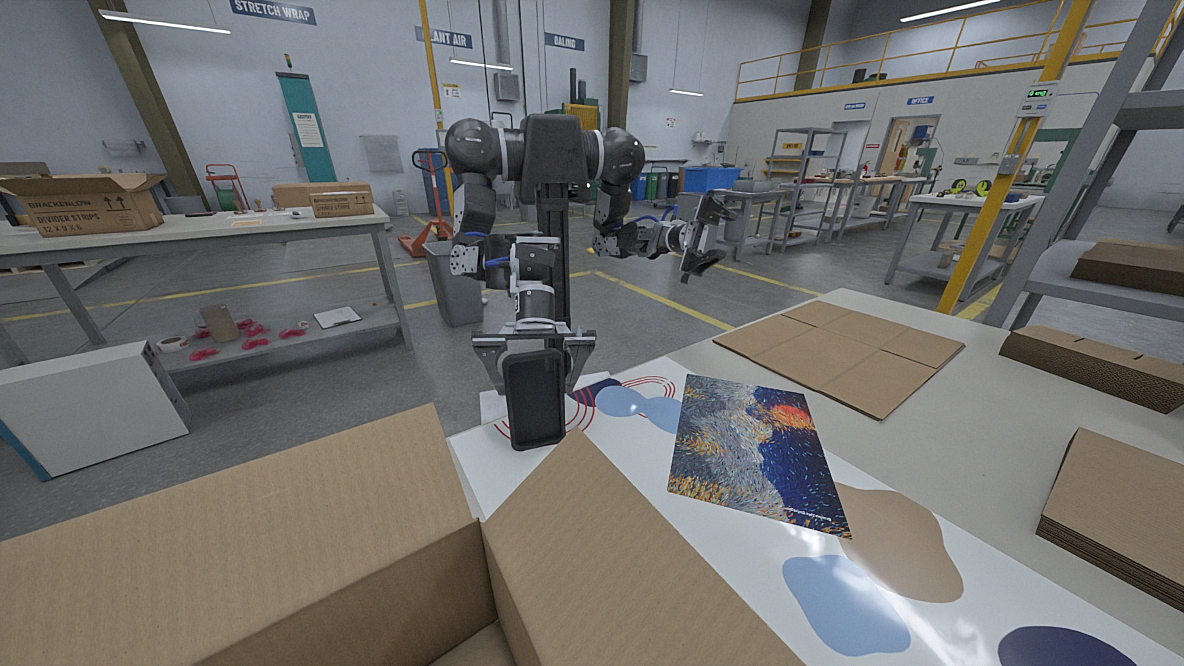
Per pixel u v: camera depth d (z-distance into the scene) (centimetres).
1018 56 1033.9
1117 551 36.6
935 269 351.4
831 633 32.6
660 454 52.4
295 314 242.4
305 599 22.1
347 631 24.3
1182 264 85.1
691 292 345.6
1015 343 76.6
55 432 138.9
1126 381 64.0
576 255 471.2
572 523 24.1
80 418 142.1
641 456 52.0
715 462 51.0
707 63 1098.1
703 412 60.9
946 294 267.9
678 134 1134.4
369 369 218.1
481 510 44.0
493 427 57.3
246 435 166.1
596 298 329.4
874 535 41.2
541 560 23.5
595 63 907.2
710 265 63.4
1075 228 135.5
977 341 85.5
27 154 502.1
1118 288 84.4
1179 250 108.6
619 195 83.9
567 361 95.7
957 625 33.2
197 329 220.8
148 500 22.3
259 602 21.4
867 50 1396.6
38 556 19.6
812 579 36.9
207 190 613.6
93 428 145.3
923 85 832.0
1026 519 43.1
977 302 326.8
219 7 550.3
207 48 558.3
